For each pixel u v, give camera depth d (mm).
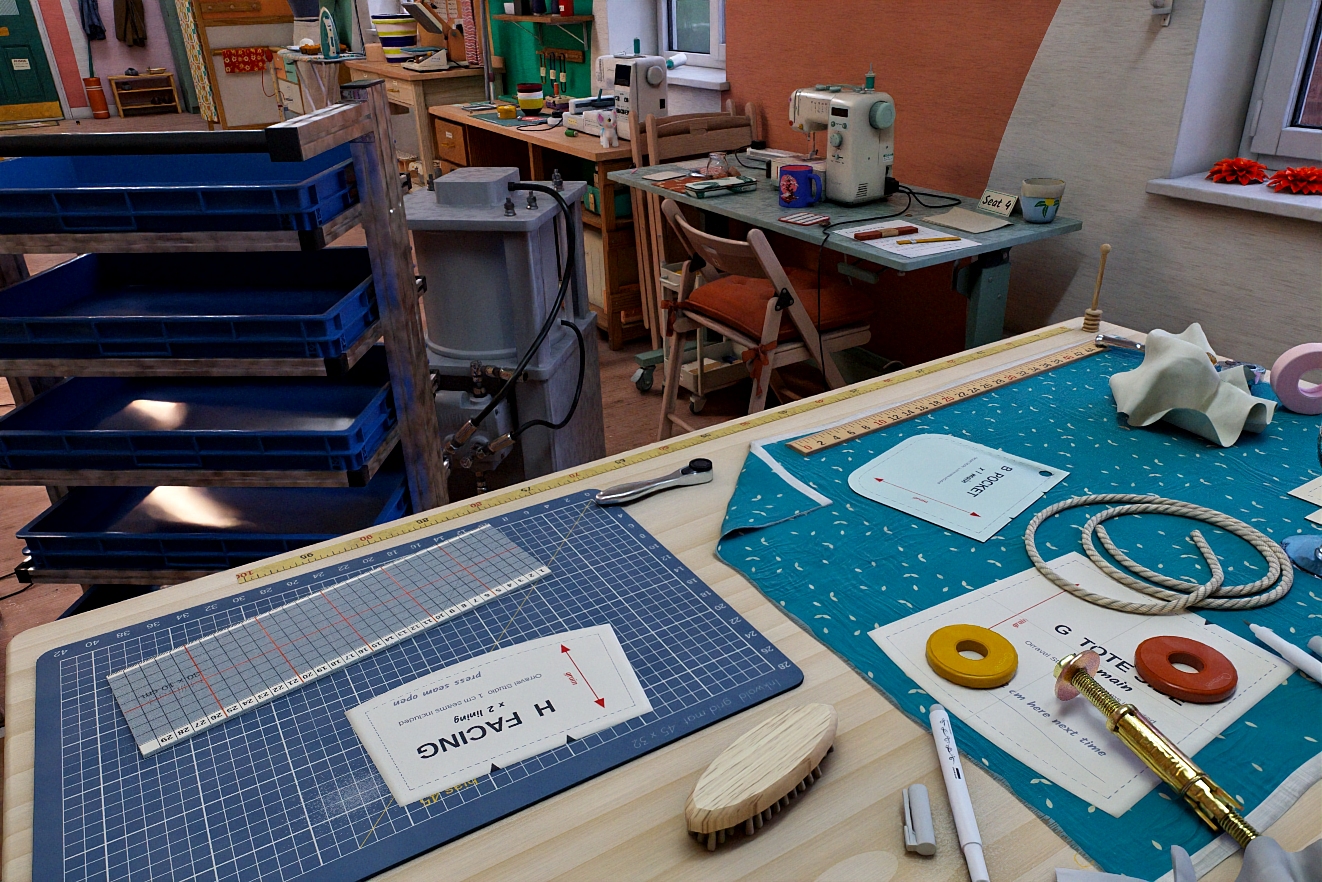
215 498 1814
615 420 3214
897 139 2998
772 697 634
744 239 3695
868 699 631
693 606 724
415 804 560
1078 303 2590
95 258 1769
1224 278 2241
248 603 748
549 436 2390
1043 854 519
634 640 689
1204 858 513
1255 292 2189
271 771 588
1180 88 2218
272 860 529
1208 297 2284
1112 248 2464
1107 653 663
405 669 670
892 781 567
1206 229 2248
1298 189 2100
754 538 811
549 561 786
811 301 2531
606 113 3494
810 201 2648
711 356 3430
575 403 2478
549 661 671
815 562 776
